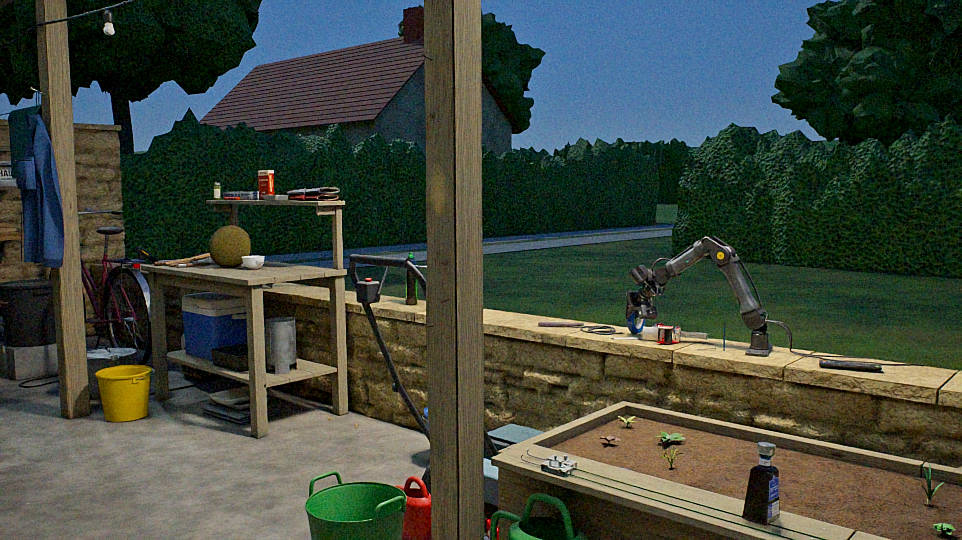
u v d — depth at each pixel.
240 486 3.147
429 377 2.196
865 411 2.444
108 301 5.324
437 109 2.094
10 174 5.655
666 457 2.317
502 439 2.912
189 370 4.902
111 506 2.953
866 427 2.461
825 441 2.532
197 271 4.029
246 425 3.967
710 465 2.347
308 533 2.717
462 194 2.097
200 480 3.217
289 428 3.915
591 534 2.172
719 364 2.742
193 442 3.700
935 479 2.199
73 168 4.021
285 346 3.951
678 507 1.885
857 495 2.092
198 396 4.528
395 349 3.899
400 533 2.382
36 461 3.442
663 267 2.993
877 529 1.892
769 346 2.865
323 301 4.258
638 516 2.064
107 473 3.299
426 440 3.717
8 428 3.926
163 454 3.536
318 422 4.014
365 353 4.086
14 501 3.000
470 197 2.121
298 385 4.516
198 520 2.825
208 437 3.774
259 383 3.742
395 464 3.394
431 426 2.209
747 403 2.712
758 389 2.665
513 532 2.132
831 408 2.513
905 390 2.344
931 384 2.347
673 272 2.963
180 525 2.784
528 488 2.313
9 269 5.897
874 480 2.213
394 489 2.512
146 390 4.101
